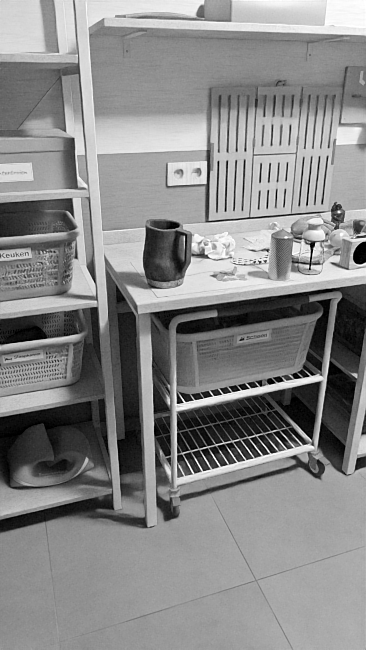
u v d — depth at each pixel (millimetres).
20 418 2055
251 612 1470
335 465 2041
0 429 2046
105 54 1626
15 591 1532
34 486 1770
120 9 1588
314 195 2080
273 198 2000
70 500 1742
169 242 1396
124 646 1381
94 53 1614
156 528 1750
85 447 1897
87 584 1553
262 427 2269
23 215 1641
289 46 1804
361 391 1816
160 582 1559
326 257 1674
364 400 1840
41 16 1529
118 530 1742
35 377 1591
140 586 1547
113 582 1560
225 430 2250
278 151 1928
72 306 1460
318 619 1451
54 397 1594
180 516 1799
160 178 1845
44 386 1620
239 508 1833
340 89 1908
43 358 1563
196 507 1838
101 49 1616
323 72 1883
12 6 1496
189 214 1937
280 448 2137
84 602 1499
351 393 2196
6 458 1931
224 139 1841
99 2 1563
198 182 1887
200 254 1746
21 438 1865
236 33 1539
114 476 1760
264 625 1435
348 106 1951
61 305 1450
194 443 2168
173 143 1809
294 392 2365
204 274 1566
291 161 1961
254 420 2317
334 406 2231
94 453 1957
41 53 1194
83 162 1736
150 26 1400
